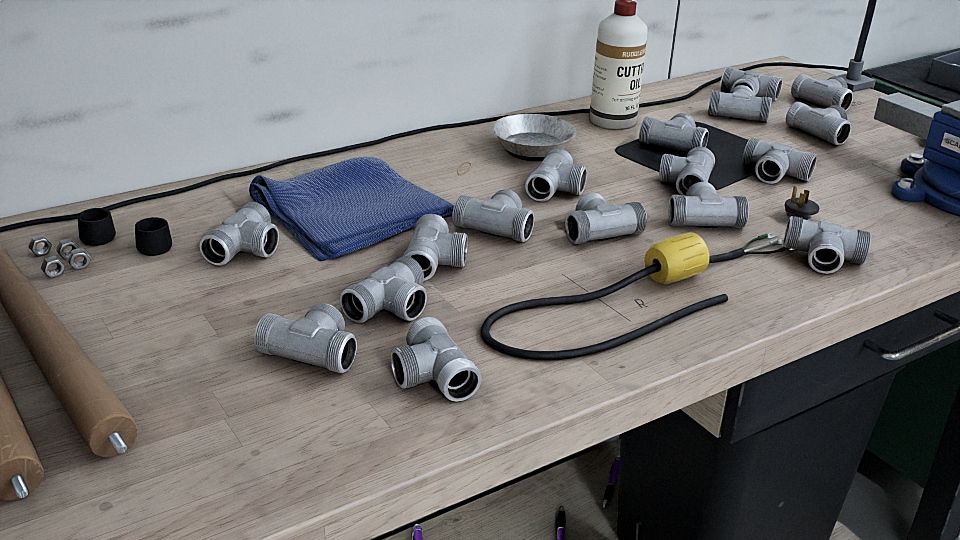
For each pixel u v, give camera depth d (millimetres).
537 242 1104
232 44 1177
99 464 772
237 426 816
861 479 2134
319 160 1273
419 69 1334
